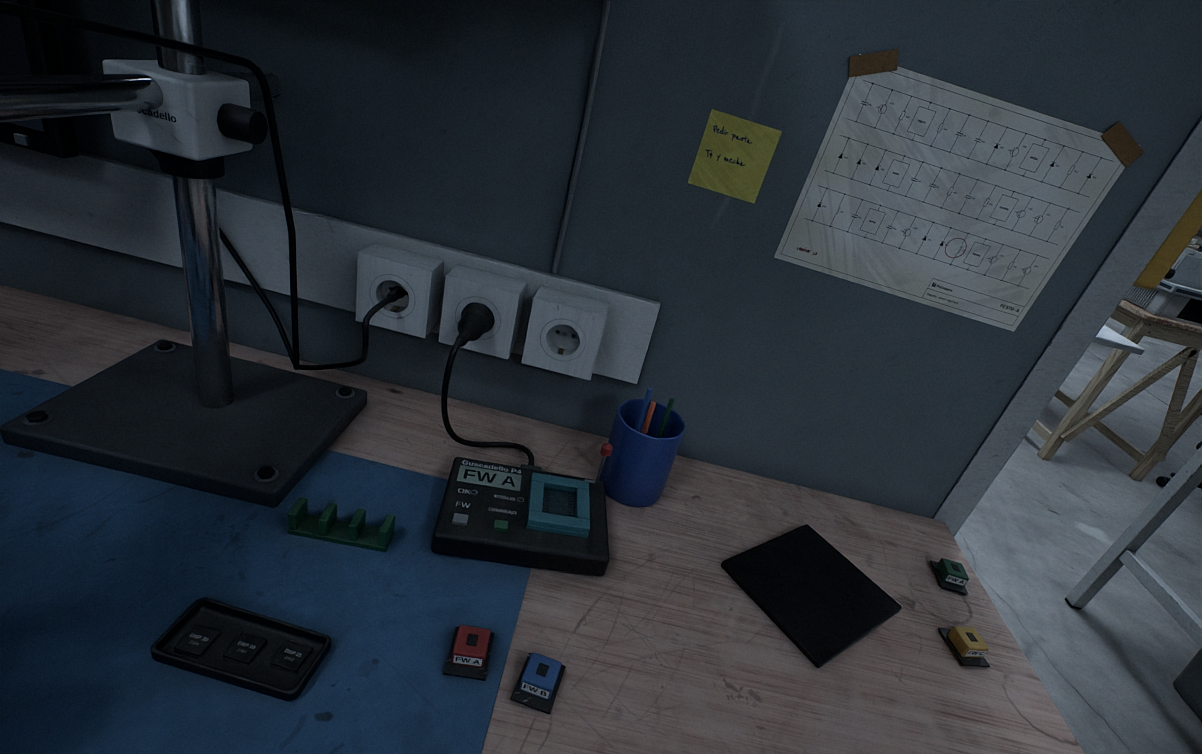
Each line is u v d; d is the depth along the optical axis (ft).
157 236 2.314
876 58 1.858
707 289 2.269
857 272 2.185
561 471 2.345
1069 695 5.394
